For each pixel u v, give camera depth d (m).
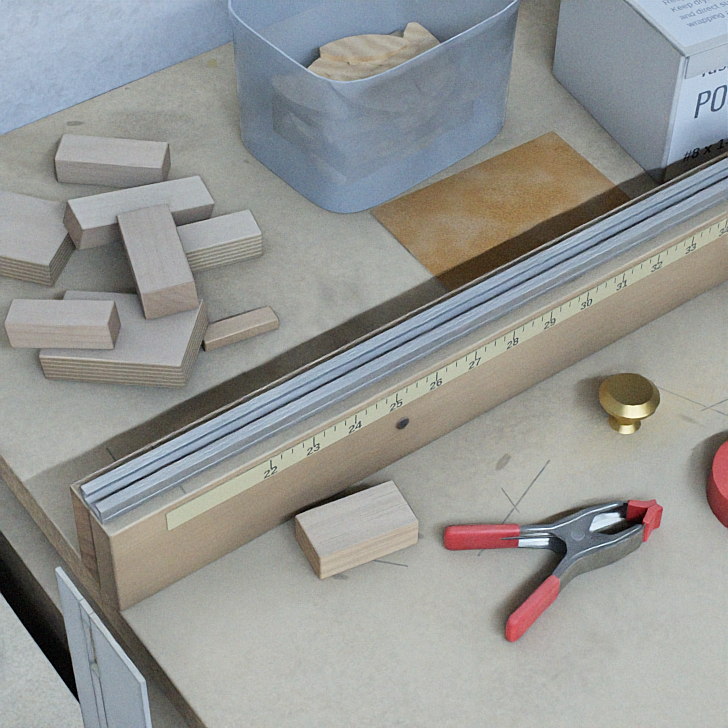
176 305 0.961
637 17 1.044
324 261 1.035
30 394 0.959
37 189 1.075
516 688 0.836
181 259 0.970
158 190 1.035
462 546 0.887
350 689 0.834
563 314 0.939
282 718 0.822
